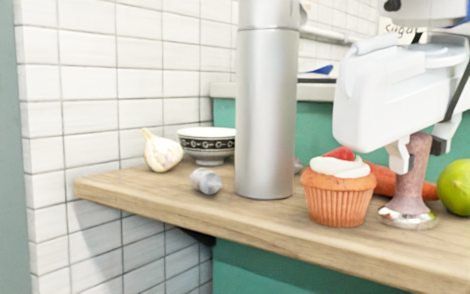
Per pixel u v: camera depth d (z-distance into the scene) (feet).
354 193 1.383
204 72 2.855
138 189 1.883
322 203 1.417
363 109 1.148
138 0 2.360
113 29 2.251
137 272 2.571
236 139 1.788
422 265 1.164
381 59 1.166
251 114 1.698
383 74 1.138
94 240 2.300
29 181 2.006
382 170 1.817
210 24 2.851
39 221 2.038
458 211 1.519
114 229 2.399
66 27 2.041
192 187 1.933
